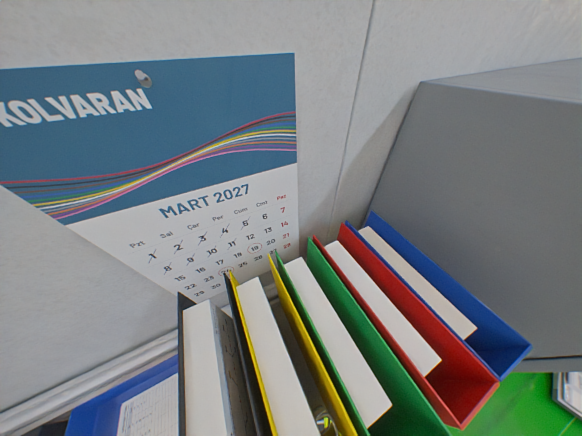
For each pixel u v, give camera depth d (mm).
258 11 158
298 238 424
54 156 151
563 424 1257
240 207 280
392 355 204
